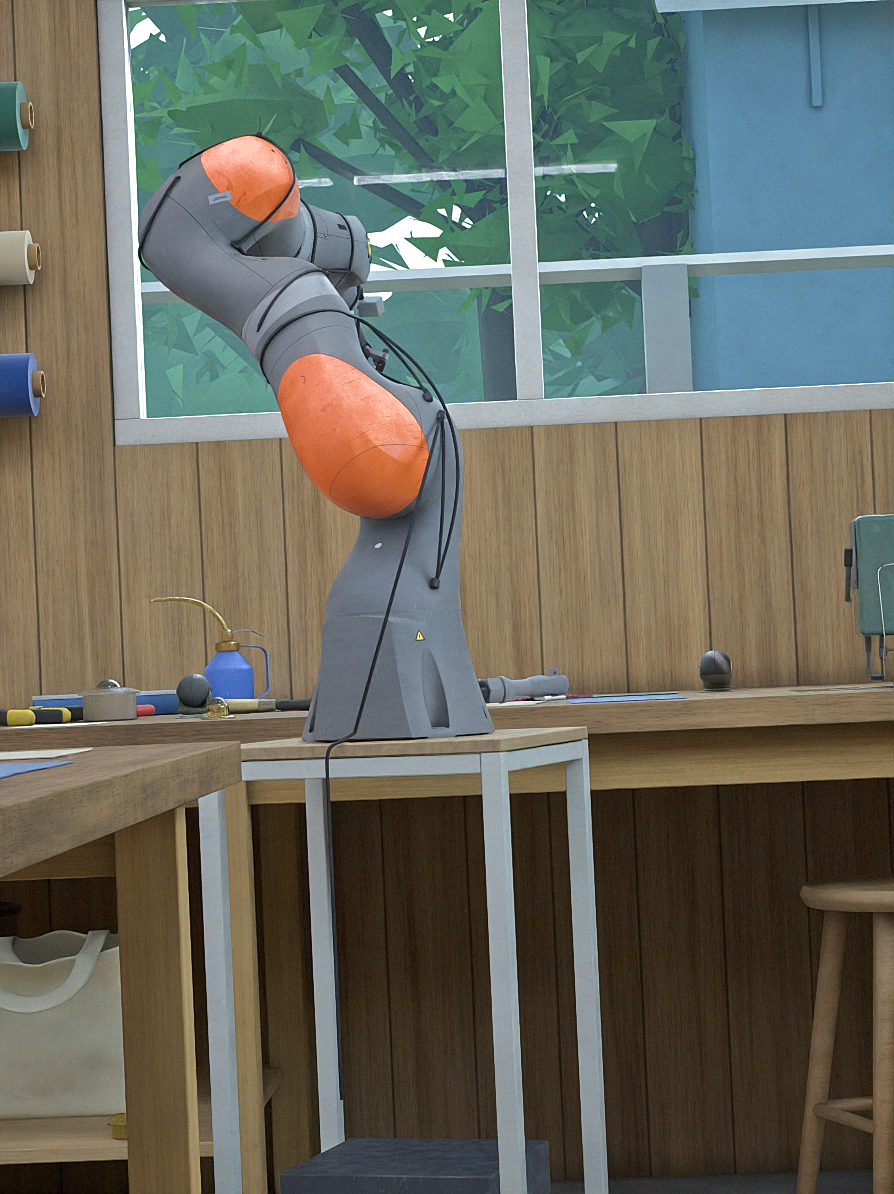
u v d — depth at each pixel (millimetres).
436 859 4738
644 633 4729
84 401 4778
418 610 3501
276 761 3422
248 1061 3925
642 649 4729
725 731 3924
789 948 4709
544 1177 3618
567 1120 4720
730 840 4716
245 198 3659
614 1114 4717
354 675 3451
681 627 4727
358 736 3449
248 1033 3925
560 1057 4722
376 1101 4735
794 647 4718
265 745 3479
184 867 2696
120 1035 4191
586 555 4736
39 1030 4195
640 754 3928
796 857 4711
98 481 4775
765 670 4719
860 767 3914
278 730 3881
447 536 3570
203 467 4767
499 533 4743
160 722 3927
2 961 4228
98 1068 4191
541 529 4740
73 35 4791
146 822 2662
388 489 3486
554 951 4726
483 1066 4728
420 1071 4732
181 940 2659
